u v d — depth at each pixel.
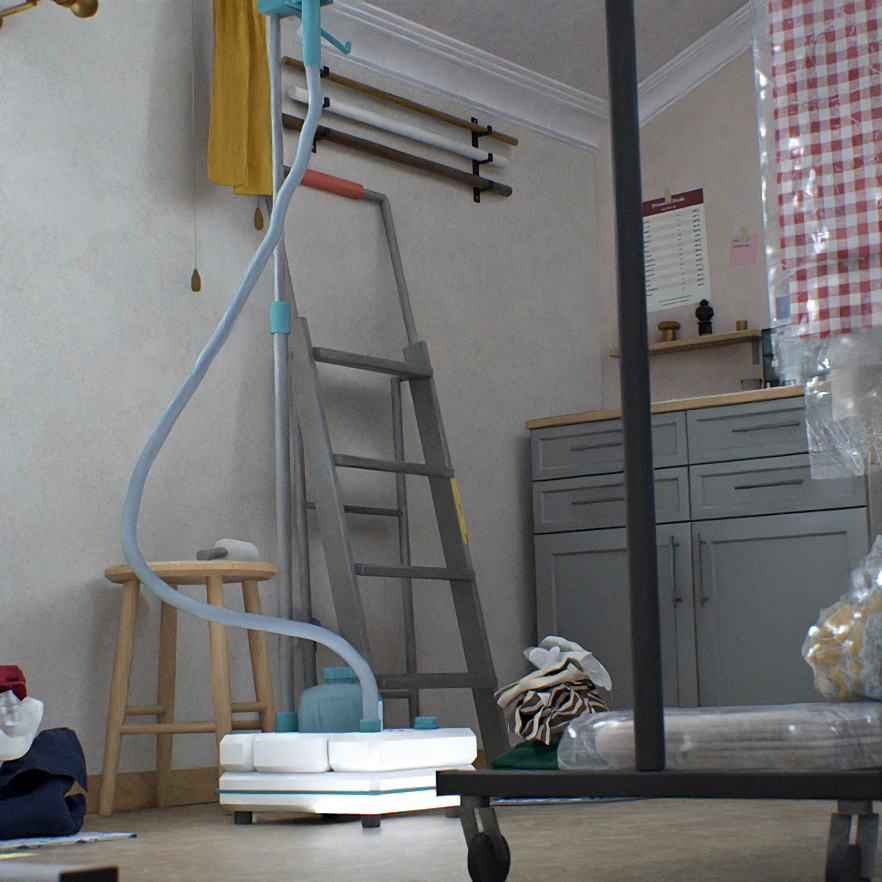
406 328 4.463
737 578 4.469
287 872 2.317
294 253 4.294
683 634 4.533
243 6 4.028
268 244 3.321
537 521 4.806
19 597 3.581
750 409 4.478
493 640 4.739
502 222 4.949
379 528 4.433
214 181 3.952
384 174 4.580
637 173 2.001
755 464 4.458
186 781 3.855
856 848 1.773
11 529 3.582
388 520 4.462
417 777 3.119
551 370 5.060
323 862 2.442
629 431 1.965
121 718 3.558
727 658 4.467
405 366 4.322
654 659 1.935
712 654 4.483
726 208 5.065
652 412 4.628
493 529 4.785
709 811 3.217
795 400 4.411
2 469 3.580
